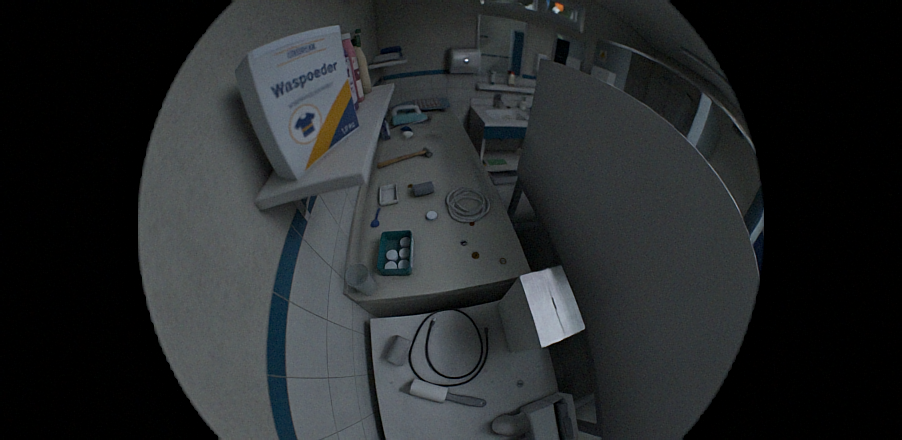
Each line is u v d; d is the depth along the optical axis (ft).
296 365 0.727
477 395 1.428
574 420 0.912
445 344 1.772
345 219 2.055
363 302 1.934
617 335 1.364
